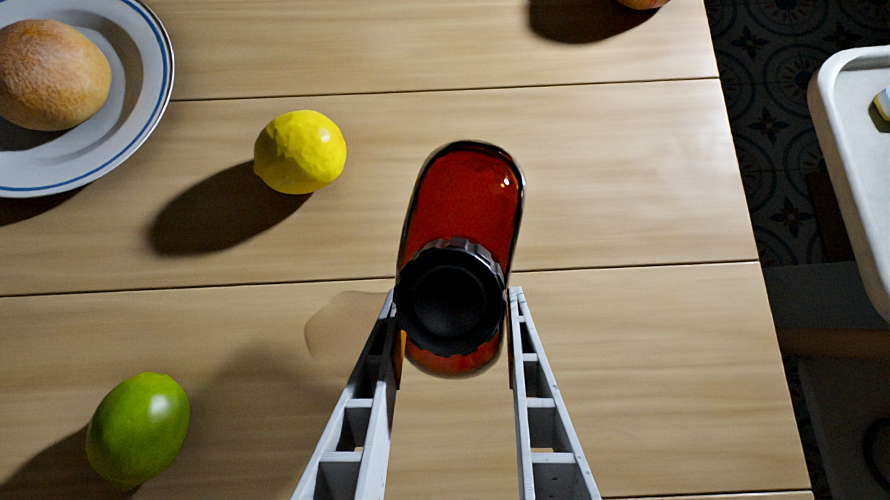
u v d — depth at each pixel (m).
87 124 0.451
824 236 1.210
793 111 1.306
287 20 0.486
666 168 0.446
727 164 0.447
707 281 0.419
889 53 0.460
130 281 0.419
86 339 0.406
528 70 0.472
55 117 0.426
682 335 0.407
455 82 0.469
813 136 1.287
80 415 0.391
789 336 0.563
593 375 0.399
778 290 0.834
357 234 0.429
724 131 0.455
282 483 0.378
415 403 0.393
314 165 0.392
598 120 0.458
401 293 0.152
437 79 0.469
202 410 0.392
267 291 0.416
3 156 0.437
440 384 0.397
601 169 0.446
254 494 0.376
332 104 0.462
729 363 0.402
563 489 0.133
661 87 0.467
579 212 0.435
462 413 0.391
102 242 0.427
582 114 0.460
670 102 0.463
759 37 1.364
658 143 0.452
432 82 0.469
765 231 1.220
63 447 0.385
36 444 0.385
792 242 1.213
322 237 0.429
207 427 0.388
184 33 0.482
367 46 0.479
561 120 0.458
